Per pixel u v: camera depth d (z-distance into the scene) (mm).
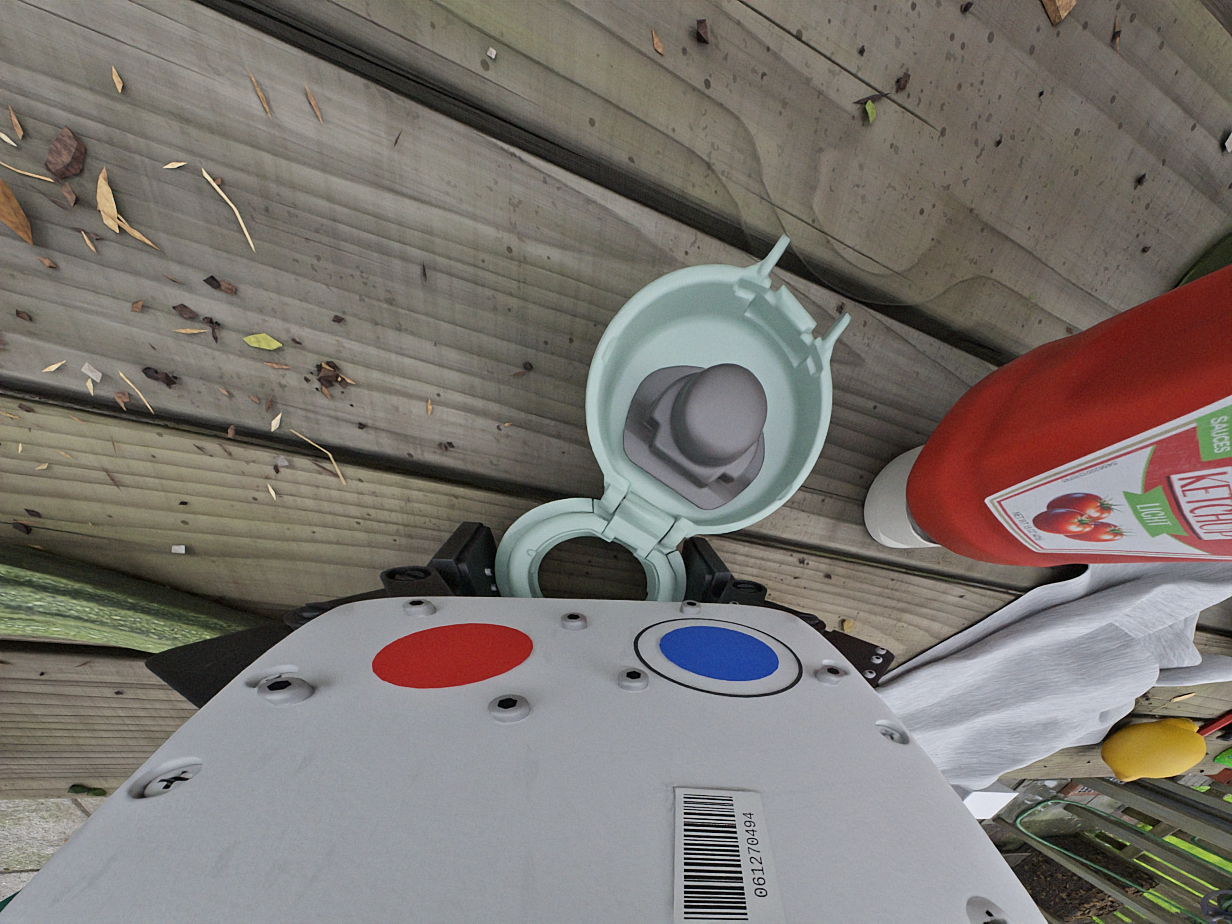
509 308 99
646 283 102
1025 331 128
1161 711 302
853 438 135
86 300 84
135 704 134
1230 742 368
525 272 96
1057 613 190
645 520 103
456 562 90
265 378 96
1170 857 1765
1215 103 106
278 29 75
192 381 94
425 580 82
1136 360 68
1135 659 195
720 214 99
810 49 86
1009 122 99
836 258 107
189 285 86
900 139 97
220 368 94
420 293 94
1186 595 181
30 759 136
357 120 79
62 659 121
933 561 173
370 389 102
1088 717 237
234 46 72
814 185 98
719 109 88
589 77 82
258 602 124
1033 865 2293
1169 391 61
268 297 89
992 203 108
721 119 89
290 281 89
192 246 83
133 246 81
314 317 93
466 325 99
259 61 73
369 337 96
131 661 126
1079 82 98
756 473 106
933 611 190
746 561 153
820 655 64
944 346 125
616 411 94
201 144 77
